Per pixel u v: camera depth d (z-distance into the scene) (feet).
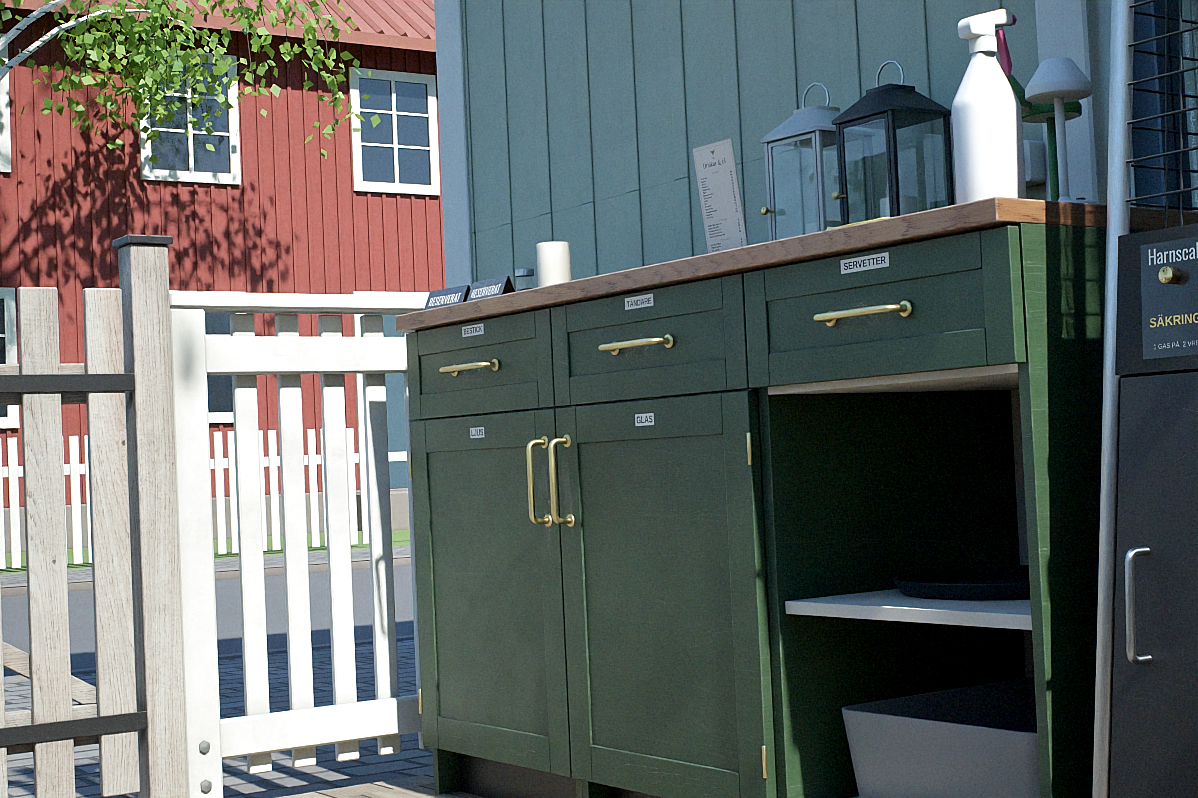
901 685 8.558
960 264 7.081
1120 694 6.535
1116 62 6.665
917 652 8.631
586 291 9.156
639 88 11.832
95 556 9.957
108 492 10.019
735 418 8.272
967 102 7.099
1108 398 6.637
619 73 12.019
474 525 10.282
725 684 8.384
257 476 10.795
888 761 7.850
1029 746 7.157
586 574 9.336
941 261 7.167
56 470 9.857
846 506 8.421
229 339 10.645
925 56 9.626
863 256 7.543
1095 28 8.751
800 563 8.237
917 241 7.375
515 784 10.340
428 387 10.706
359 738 10.984
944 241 7.152
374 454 11.258
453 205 13.809
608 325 9.113
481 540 10.220
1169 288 6.430
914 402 8.717
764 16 10.759
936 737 7.583
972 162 7.084
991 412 9.024
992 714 8.667
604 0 12.152
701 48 11.274
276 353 10.814
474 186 13.624
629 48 11.893
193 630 10.368
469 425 10.286
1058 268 7.015
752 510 8.181
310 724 10.798
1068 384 7.008
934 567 8.730
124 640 10.021
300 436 10.973
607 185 12.157
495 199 13.372
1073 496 6.987
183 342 10.436
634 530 8.973
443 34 13.898
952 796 7.547
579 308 9.328
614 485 9.112
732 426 8.291
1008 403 9.100
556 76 12.659
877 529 8.527
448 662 10.558
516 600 9.915
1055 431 6.949
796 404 8.279
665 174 11.610
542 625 9.697
